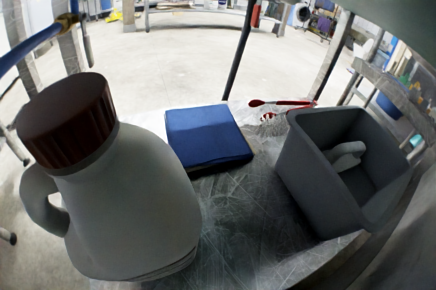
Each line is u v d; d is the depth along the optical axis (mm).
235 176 344
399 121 658
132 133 95
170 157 111
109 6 2649
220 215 292
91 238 67
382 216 168
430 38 61
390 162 311
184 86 881
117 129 72
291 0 214
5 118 631
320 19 2888
